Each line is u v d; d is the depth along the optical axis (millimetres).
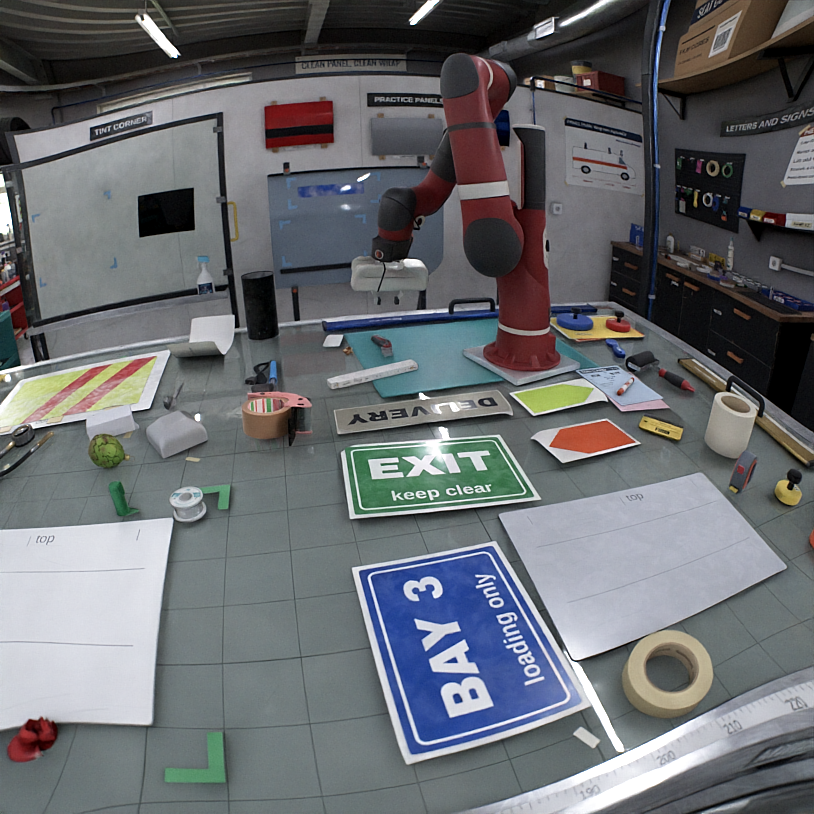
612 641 545
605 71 3662
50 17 3949
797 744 418
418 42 5829
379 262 1289
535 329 1221
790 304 2165
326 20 5131
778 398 2228
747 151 2455
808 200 2156
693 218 3210
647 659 504
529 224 1123
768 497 766
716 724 405
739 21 2108
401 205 1139
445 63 850
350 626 619
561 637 565
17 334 4841
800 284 2297
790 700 418
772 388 2174
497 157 910
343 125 3035
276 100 2854
